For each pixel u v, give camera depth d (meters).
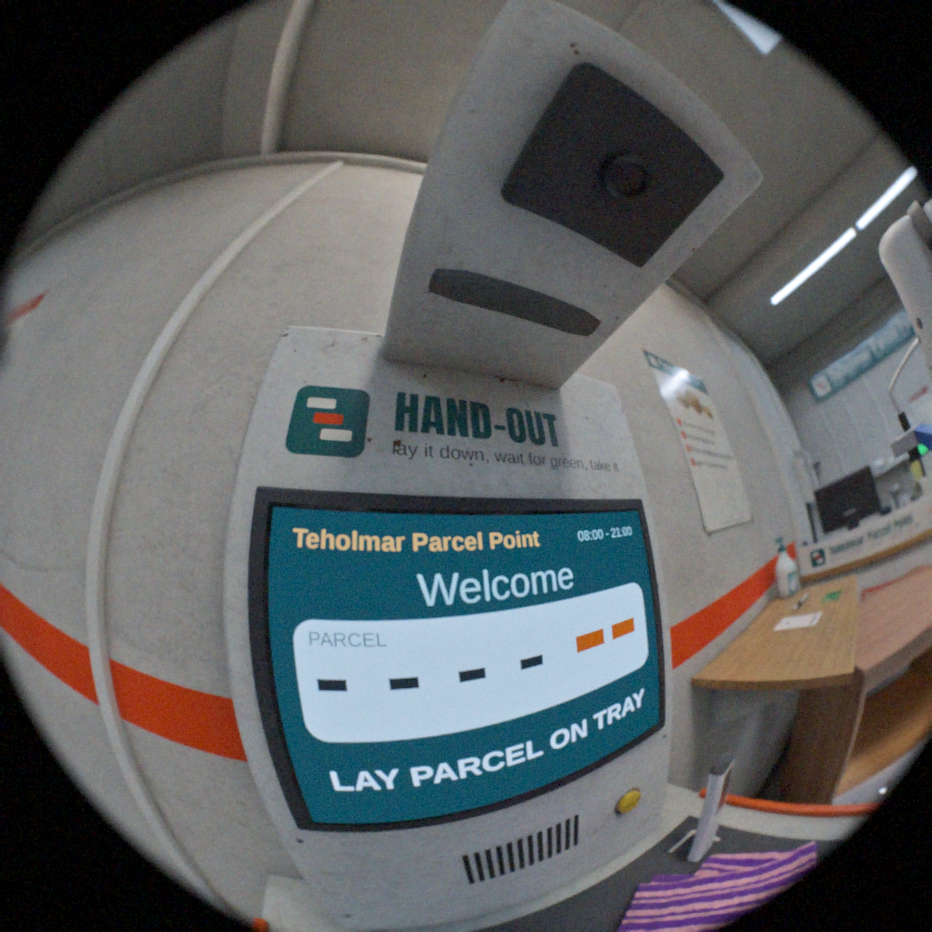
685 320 1.091
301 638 0.142
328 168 0.572
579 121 0.070
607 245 0.143
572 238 0.155
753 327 1.819
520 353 0.266
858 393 1.256
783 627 0.351
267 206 0.420
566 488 0.275
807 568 0.728
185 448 0.223
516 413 0.286
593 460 0.304
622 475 0.314
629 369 0.609
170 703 0.109
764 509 0.720
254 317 0.314
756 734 0.355
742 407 0.987
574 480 0.282
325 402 0.216
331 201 0.501
